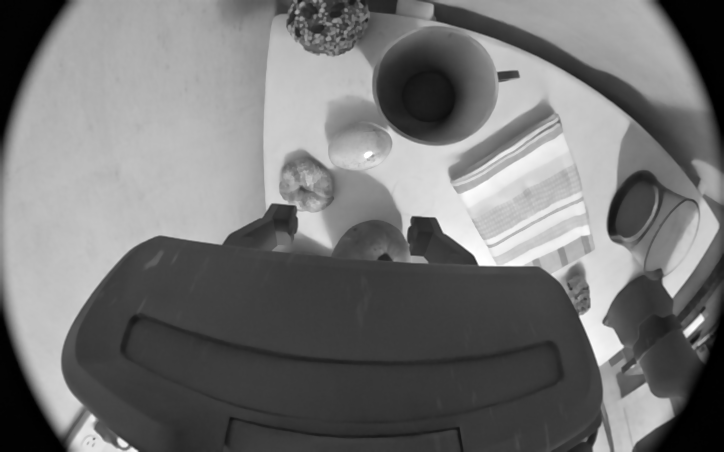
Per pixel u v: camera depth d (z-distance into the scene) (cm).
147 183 20.4
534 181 22.6
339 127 28.3
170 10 12.5
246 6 22.4
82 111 9.0
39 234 6.7
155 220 23.0
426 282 7.2
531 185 23.2
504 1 15.5
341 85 25.2
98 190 13.6
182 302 5.3
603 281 26.1
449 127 15.3
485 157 24.5
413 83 22.1
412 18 18.9
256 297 6.0
